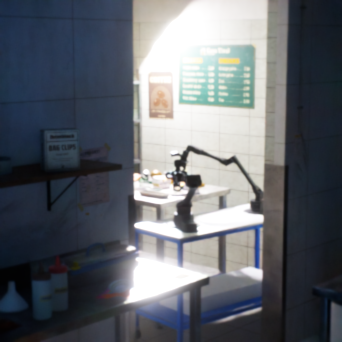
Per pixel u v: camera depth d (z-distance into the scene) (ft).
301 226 17.216
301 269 17.386
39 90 11.722
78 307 10.541
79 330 12.790
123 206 13.226
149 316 17.265
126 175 13.203
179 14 22.428
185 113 22.690
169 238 16.497
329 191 17.901
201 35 21.995
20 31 11.376
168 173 17.728
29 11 11.455
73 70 12.152
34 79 11.637
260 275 18.832
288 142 16.537
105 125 12.746
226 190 19.491
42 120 11.817
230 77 21.498
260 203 18.517
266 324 17.273
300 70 16.508
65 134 11.010
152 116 23.539
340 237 18.452
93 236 12.801
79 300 10.827
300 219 17.160
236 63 21.316
